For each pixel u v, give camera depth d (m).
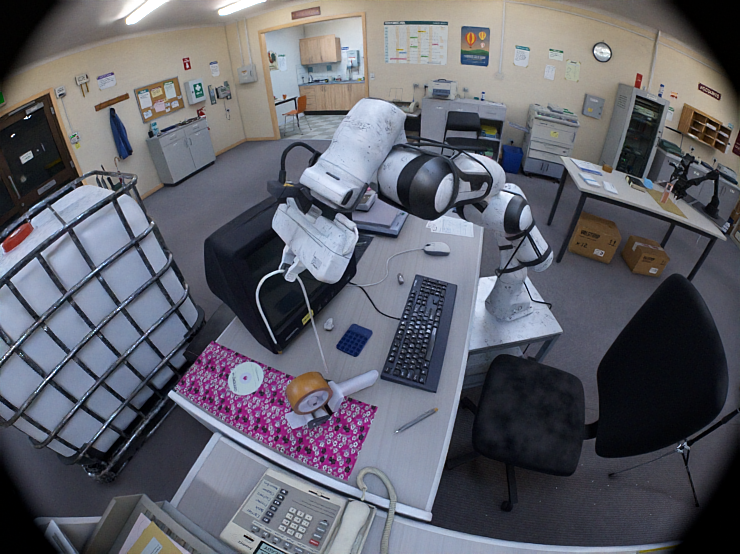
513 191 0.744
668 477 0.833
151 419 1.243
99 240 0.887
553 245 2.427
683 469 0.823
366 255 1.252
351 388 0.716
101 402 0.981
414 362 0.818
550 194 3.249
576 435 0.789
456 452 1.224
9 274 0.535
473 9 2.906
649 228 2.667
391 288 1.093
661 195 1.738
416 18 3.266
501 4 2.711
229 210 3.201
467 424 1.327
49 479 0.879
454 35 3.264
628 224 2.725
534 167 3.504
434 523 0.980
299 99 5.226
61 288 0.752
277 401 0.764
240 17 3.867
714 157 2.367
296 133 5.809
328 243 0.389
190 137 4.020
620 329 1.648
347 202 0.397
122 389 1.092
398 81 4.027
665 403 0.444
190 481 0.550
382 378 0.802
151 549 0.303
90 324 0.896
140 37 2.748
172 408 1.390
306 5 3.536
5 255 0.703
